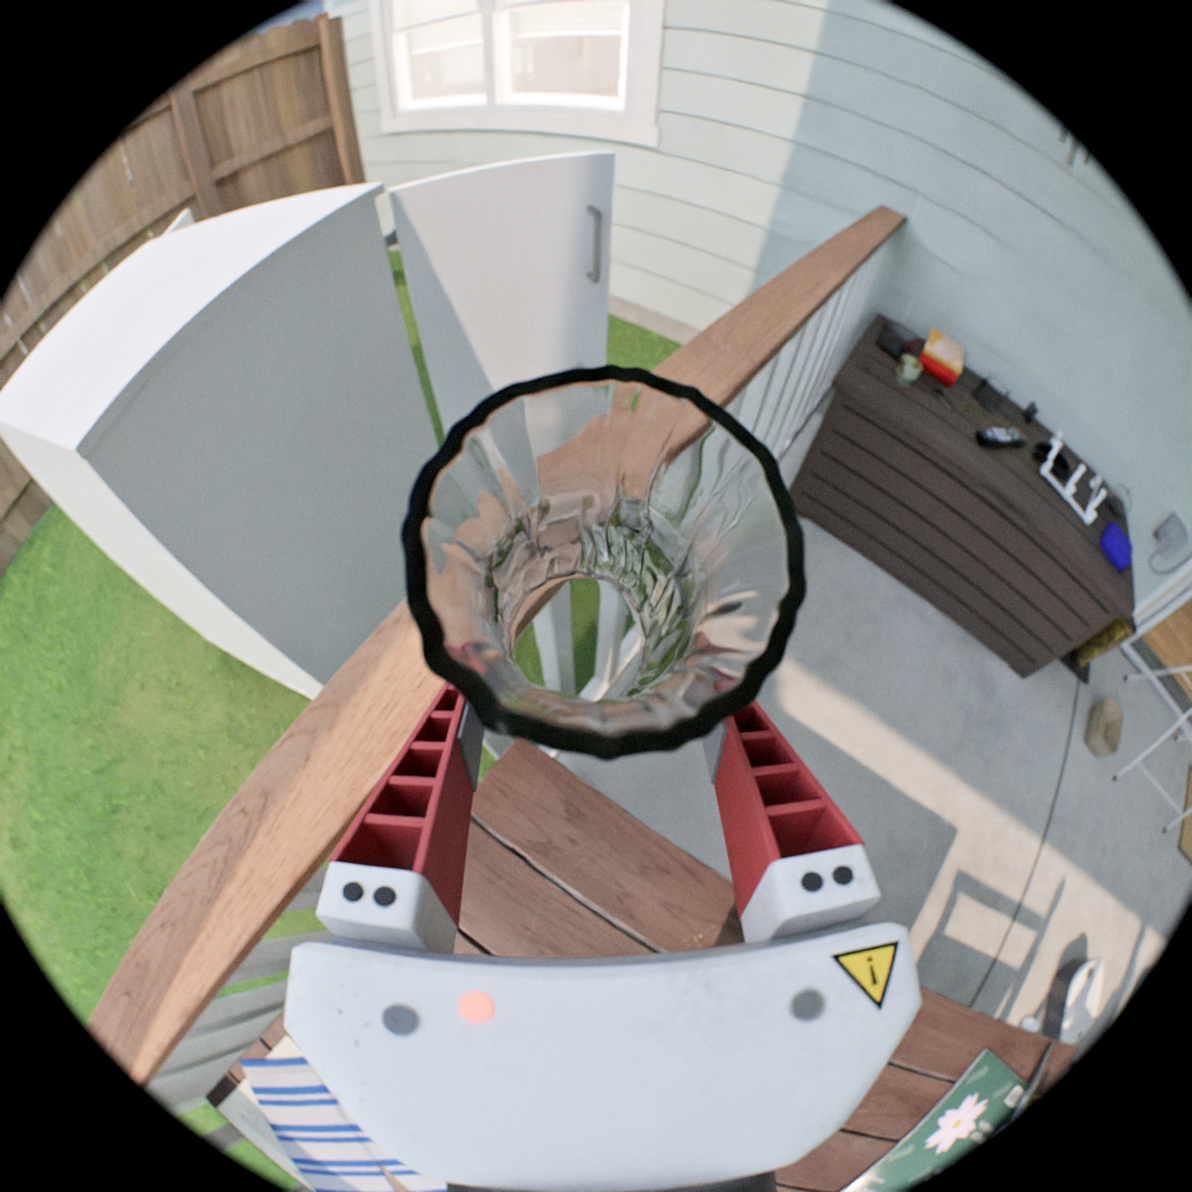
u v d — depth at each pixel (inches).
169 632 51.37
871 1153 10.19
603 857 18.34
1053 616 42.25
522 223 25.57
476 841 18.45
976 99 20.61
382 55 48.07
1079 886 37.25
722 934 16.84
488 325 31.32
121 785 41.34
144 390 12.50
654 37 34.25
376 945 3.01
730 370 20.87
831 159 39.26
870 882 2.99
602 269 31.04
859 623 54.80
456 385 34.46
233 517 19.84
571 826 18.88
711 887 17.77
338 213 17.63
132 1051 6.45
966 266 38.89
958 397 43.49
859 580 57.46
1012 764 46.28
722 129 43.44
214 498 18.27
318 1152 9.84
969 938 37.00
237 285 14.55
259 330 17.07
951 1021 13.62
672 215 58.86
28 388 13.46
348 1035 1.99
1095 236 22.75
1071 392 39.07
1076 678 51.26
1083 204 21.08
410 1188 9.59
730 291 64.10
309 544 26.32
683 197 55.31
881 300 50.57
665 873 18.06
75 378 12.50
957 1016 13.69
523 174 22.53
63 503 22.34
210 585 19.44
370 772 12.86
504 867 18.02
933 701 50.35
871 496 51.48
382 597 36.40
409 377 30.27
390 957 2.56
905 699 50.52
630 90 43.76
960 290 41.88
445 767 4.19
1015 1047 11.72
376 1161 10.27
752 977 2.42
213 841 11.37
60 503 23.39
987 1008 31.97
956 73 19.30
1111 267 23.77
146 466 13.92
